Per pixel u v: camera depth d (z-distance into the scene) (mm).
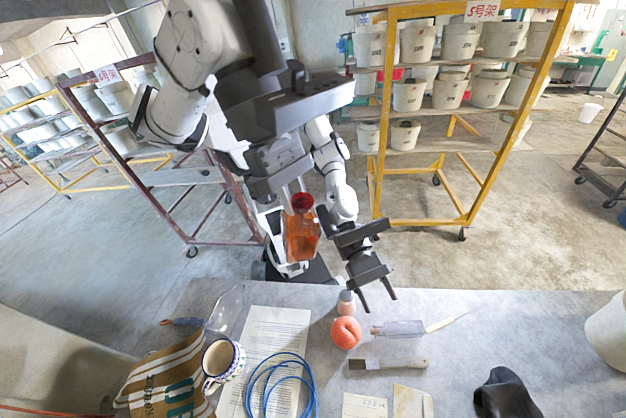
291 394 485
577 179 1912
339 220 525
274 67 219
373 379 486
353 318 546
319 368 519
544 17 3632
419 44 920
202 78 232
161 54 219
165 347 600
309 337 578
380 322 582
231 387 509
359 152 1374
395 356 515
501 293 586
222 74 230
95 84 1103
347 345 500
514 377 418
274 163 285
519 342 489
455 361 486
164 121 324
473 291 605
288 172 302
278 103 167
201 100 285
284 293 688
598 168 1730
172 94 282
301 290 689
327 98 203
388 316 590
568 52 3558
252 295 698
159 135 363
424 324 560
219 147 620
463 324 544
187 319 640
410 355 511
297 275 1449
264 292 700
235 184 1295
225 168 1189
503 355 476
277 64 219
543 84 939
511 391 406
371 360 505
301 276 1439
